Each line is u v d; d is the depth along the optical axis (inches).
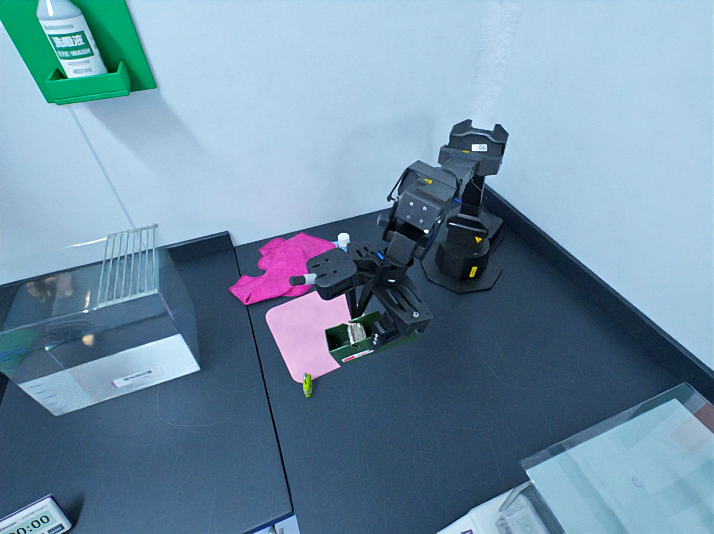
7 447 27.85
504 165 44.12
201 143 35.54
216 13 29.77
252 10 30.49
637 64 27.81
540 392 29.96
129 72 29.81
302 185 42.28
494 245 42.35
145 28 28.78
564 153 35.87
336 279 15.80
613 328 34.24
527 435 27.57
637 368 31.28
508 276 39.31
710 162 25.20
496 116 43.17
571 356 32.25
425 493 25.01
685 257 28.24
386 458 26.66
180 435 28.18
